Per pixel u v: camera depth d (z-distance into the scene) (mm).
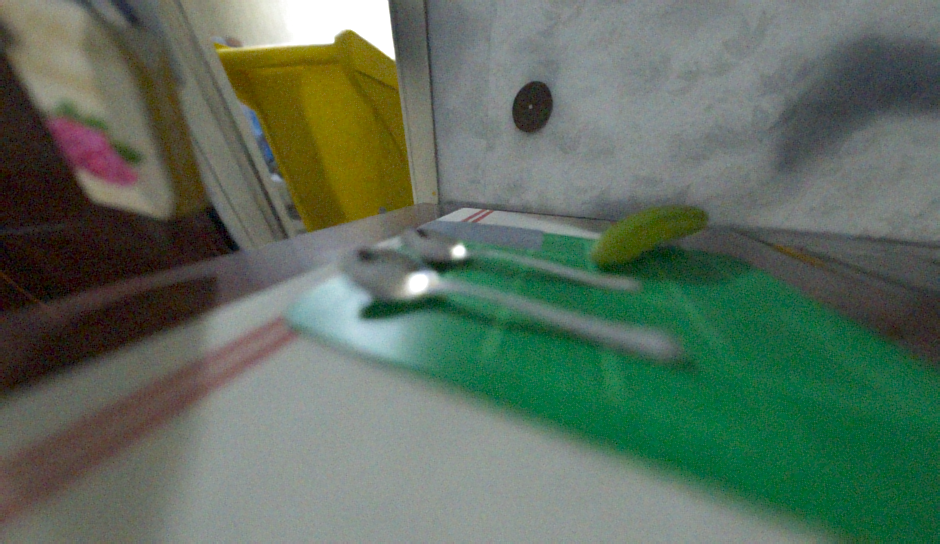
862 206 310
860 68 261
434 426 68
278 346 95
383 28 1807
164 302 123
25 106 602
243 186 917
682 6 285
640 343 94
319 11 1919
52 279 681
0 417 68
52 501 52
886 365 89
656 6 292
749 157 327
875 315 124
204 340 98
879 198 302
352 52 864
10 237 617
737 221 366
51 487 54
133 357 89
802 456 60
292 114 1161
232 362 87
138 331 102
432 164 500
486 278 149
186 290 134
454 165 494
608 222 307
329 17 1913
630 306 122
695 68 305
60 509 51
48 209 656
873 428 67
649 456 60
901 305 133
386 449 62
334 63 933
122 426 66
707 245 227
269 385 79
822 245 234
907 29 240
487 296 110
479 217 320
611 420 68
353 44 861
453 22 375
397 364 85
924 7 231
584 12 317
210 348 94
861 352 95
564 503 53
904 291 148
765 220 353
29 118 610
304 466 58
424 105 446
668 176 370
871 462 59
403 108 474
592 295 132
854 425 68
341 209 1411
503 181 472
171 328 104
